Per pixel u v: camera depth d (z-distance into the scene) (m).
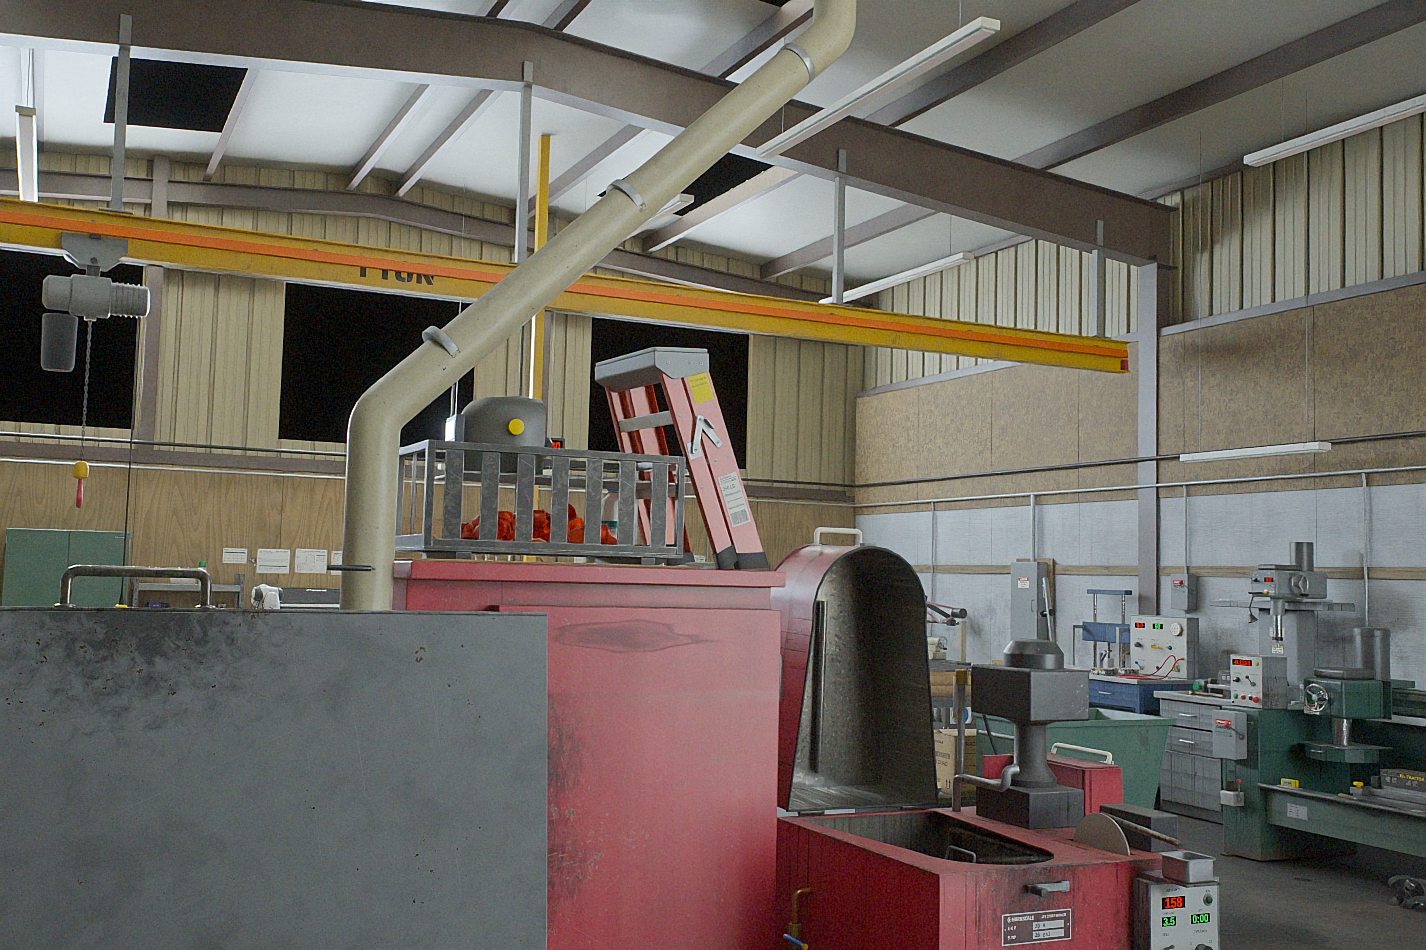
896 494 14.497
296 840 1.542
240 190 12.718
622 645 3.440
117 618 1.502
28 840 1.432
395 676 1.619
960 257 11.668
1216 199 11.010
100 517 11.960
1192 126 10.203
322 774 1.565
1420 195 9.408
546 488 13.656
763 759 3.590
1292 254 10.306
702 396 3.691
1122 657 11.164
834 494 15.366
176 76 10.385
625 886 3.406
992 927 3.202
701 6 9.015
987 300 13.624
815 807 3.895
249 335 12.801
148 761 1.492
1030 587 12.239
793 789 4.159
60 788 1.452
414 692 1.625
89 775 1.465
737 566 3.697
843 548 4.039
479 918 1.614
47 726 1.456
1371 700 8.034
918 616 4.086
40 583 11.302
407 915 1.579
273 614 1.572
